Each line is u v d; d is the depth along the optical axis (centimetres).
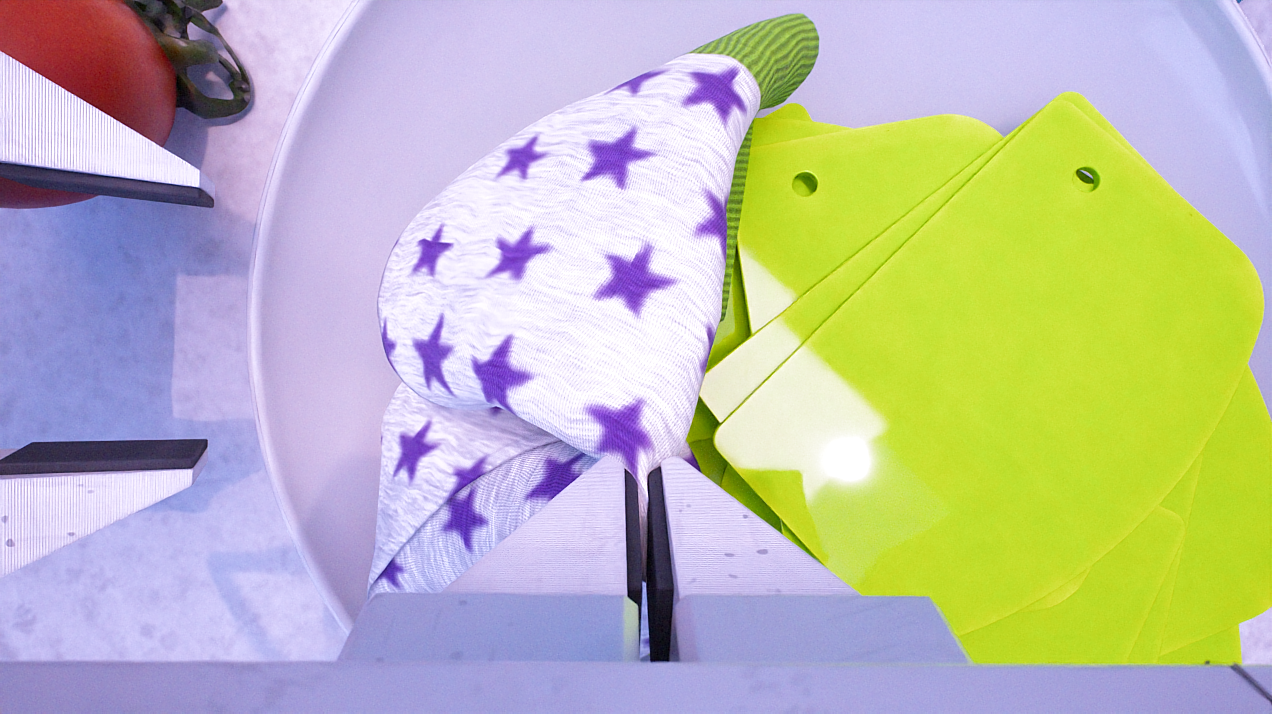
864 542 14.3
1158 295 14.6
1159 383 14.4
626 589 7.1
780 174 15.9
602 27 16.8
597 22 16.7
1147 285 14.6
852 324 14.8
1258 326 14.6
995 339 14.7
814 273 15.6
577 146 12.8
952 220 15.0
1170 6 14.6
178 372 20.7
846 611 6.3
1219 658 15.2
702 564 7.5
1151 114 15.8
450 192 14.0
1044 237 14.9
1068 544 14.2
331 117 14.8
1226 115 15.0
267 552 21.1
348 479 16.5
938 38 16.9
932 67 17.3
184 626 21.2
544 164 12.9
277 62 20.1
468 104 16.6
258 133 20.3
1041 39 16.2
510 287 11.6
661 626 7.8
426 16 15.0
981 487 14.3
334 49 14.0
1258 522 15.0
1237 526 15.0
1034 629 15.0
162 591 21.1
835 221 15.7
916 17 16.8
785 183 15.9
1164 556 14.7
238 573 21.1
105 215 20.3
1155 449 14.3
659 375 10.2
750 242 15.8
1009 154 15.1
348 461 16.5
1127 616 14.7
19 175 10.5
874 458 14.5
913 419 14.6
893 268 14.9
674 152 12.0
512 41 16.3
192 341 20.6
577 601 6.4
